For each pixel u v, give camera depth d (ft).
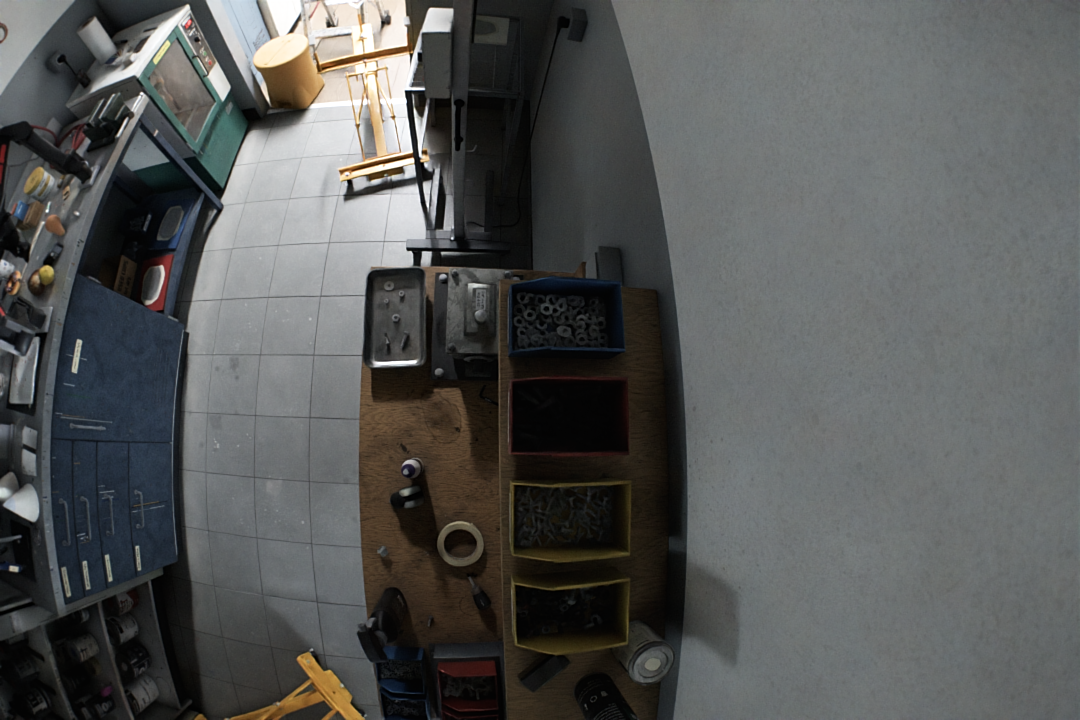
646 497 1.762
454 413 2.870
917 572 0.544
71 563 2.093
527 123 6.600
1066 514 0.231
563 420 1.689
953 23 0.305
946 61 0.371
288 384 5.320
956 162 0.444
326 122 6.161
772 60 0.928
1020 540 0.317
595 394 1.699
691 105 1.479
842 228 0.815
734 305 1.337
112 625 3.090
